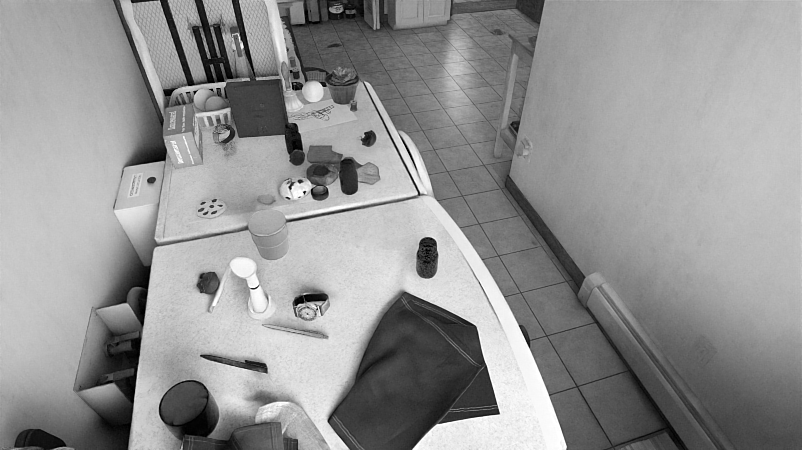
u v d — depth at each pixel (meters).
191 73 1.567
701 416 1.572
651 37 1.517
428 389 0.813
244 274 0.837
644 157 1.656
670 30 1.438
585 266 2.150
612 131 1.795
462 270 1.025
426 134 3.218
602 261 2.017
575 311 2.121
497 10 5.105
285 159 1.341
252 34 1.533
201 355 0.856
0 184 0.752
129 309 1.022
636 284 1.827
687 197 1.503
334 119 1.505
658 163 1.597
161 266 1.030
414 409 0.787
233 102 1.339
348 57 4.160
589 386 1.849
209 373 0.838
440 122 3.337
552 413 0.789
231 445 0.710
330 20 4.856
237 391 0.813
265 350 0.874
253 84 1.316
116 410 0.928
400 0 4.393
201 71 1.572
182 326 0.912
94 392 0.870
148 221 1.251
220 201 1.186
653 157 1.614
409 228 1.121
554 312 2.117
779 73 1.140
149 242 1.298
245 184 1.255
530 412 0.788
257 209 1.180
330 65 4.035
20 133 0.839
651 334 1.794
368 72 3.934
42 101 0.941
